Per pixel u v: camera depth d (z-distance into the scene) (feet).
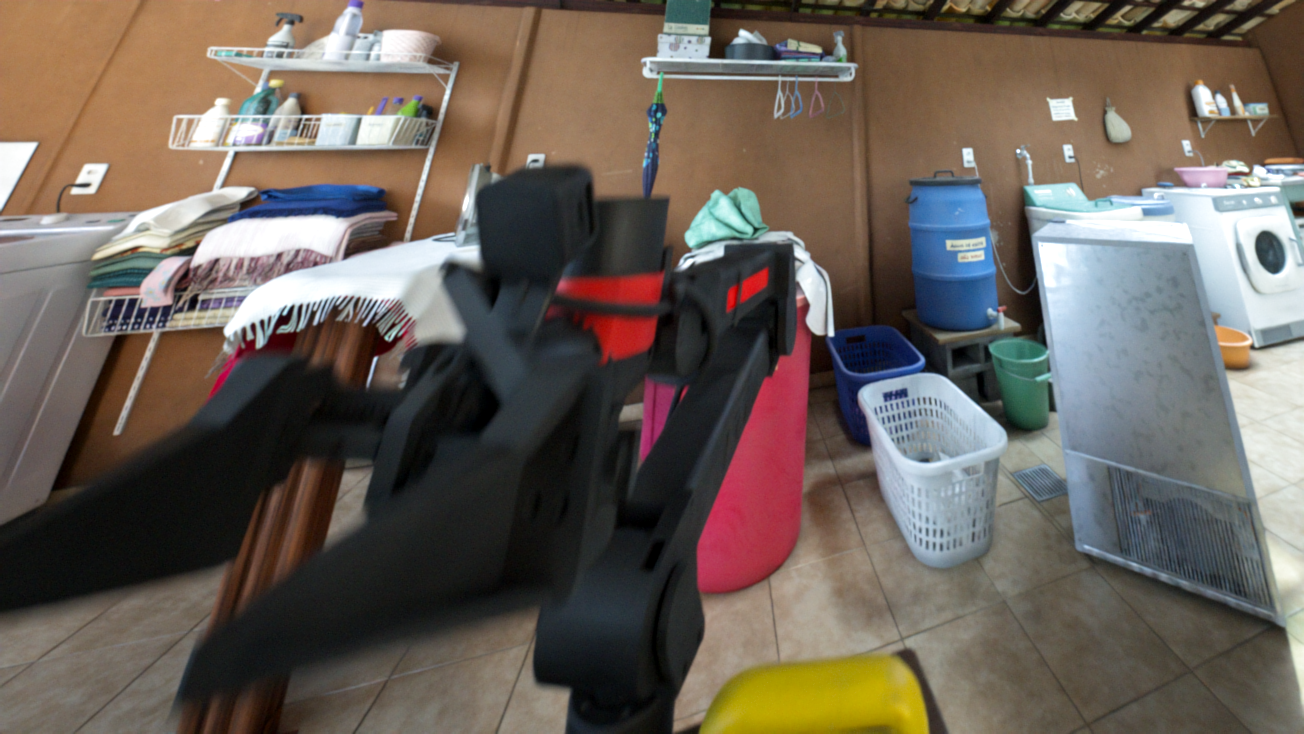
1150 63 12.229
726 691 0.752
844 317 7.916
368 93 7.058
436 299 3.603
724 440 1.160
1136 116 11.434
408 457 0.504
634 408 6.652
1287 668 3.049
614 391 0.761
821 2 10.383
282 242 5.407
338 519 4.777
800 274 4.890
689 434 1.128
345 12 6.731
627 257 0.838
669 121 8.206
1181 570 3.671
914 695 0.748
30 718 2.896
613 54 8.327
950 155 9.572
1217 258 8.756
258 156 6.418
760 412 4.304
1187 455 3.855
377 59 6.778
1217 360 3.918
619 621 0.761
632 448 0.509
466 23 7.801
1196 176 10.098
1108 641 3.322
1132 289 4.401
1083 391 4.394
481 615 0.385
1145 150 11.140
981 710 2.934
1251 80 13.215
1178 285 4.212
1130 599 3.638
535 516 0.455
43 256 4.663
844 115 9.203
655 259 0.889
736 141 8.422
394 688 3.147
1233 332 7.986
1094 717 2.855
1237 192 9.048
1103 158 10.688
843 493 5.021
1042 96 10.795
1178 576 3.671
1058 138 10.513
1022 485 5.025
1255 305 8.261
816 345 7.643
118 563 0.398
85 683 3.130
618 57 8.334
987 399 6.814
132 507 0.408
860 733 0.791
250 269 5.302
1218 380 3.879
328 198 6.024
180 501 0.441
